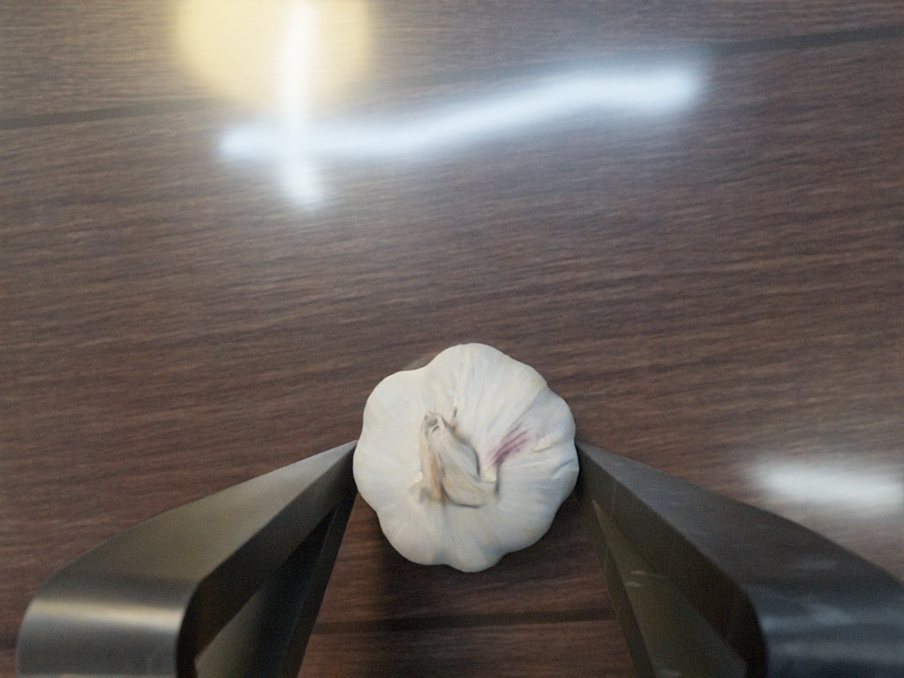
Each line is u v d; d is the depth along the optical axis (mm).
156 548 78
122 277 157
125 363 157
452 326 152
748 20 146
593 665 151
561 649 152
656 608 104
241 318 155
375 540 154
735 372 148
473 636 153
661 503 95
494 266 151
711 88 147
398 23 151
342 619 155
